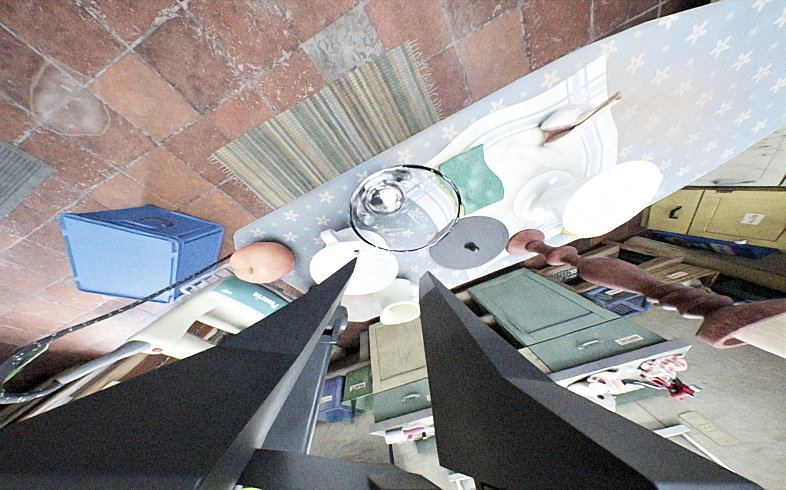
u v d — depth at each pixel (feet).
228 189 3.218
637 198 0.733
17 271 3.641
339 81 2.580
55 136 2.585
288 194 3.364
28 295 3.975
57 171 2.811
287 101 2.645
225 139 2.814
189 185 3.114
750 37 0.680
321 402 4.622
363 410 4.957
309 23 2.257
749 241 3.401
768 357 2.936
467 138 0.764
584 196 0.838
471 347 0.177
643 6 2.494
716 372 3.030
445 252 1.083
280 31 2.268
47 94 2.351
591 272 0.736
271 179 3.190
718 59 0.708
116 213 2.721
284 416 0.517
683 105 0.787
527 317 3.661
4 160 2.663
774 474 2.240
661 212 4.192
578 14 2.469
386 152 0.776
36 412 4.150
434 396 0.210
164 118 2.602
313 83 2.568
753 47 0.698
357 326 5.944
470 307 5.472
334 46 2.390
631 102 0.759
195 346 0.747
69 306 4.258
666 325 3.764
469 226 0.990
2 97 2.324
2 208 2.994
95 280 2.864
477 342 0.172
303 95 2.627
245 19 2.186
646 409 3.026
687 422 2.772
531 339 3.285
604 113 0.769
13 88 2.291
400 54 2.490
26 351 0.485
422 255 1.101
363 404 4.871
